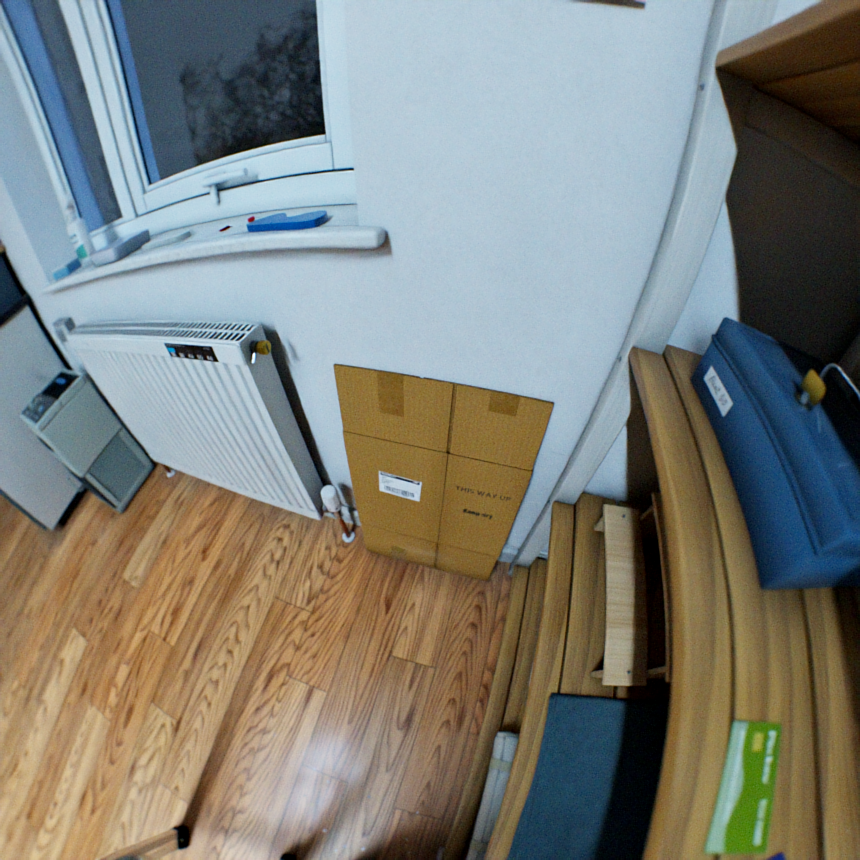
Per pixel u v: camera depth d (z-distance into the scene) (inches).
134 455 44.12
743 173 7.60
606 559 19.46
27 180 14.72
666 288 11.55
